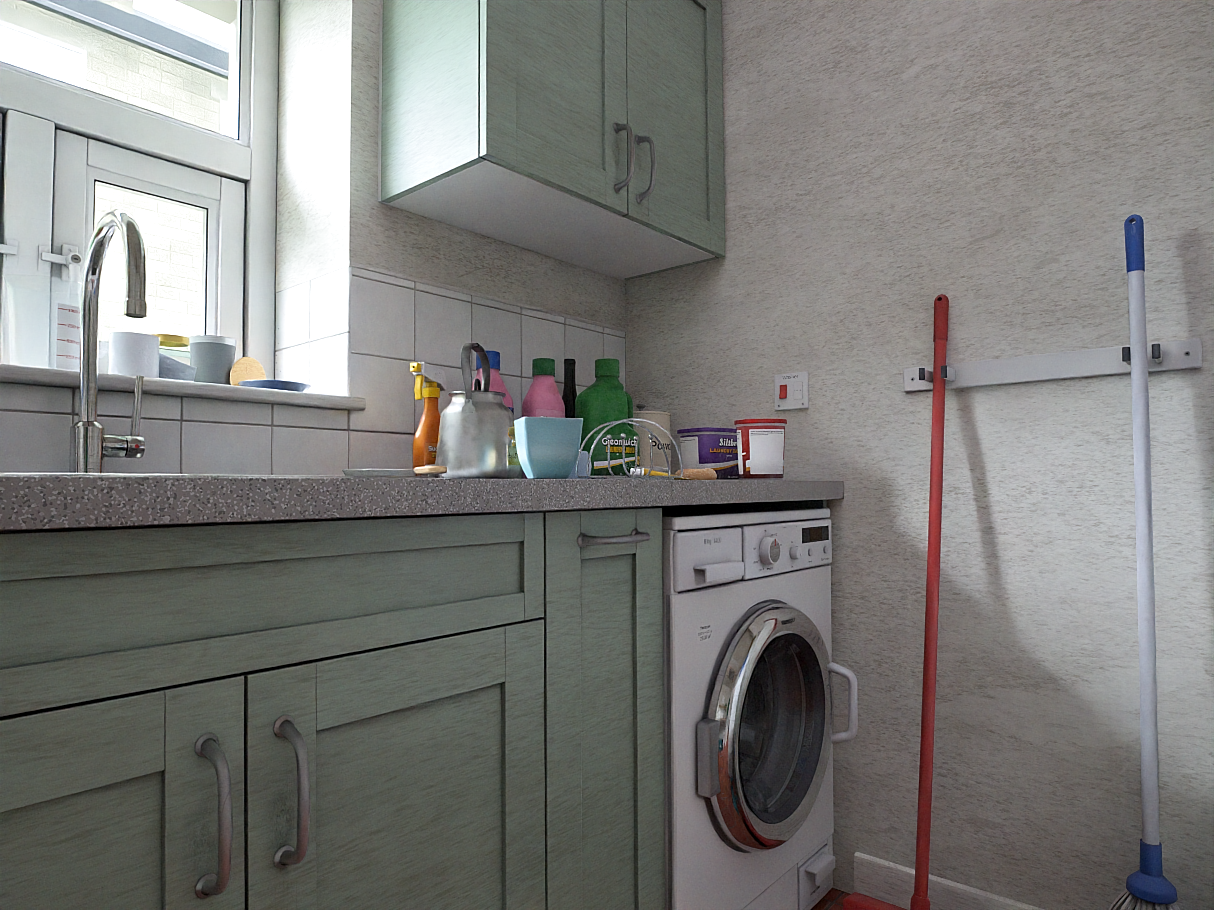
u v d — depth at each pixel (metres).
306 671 0.755
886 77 1.625
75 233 1.373
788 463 1.761
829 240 1.705
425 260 1.586
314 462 1.386
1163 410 1.296
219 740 0.689
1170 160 1.294
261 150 1.627
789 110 1.776
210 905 0.678
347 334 1.447
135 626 0.646
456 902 0.898
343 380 1.454
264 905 0.715
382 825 0.825
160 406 1.189
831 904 1.606
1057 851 1.386
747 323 1.840
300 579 0.761
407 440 1.542
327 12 1.526
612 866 1.117
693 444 1.670
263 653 0.723
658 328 2.017
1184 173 1.281
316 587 0.774
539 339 1.837
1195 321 1.268
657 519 1.209
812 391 1.726
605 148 1.526
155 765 0.648
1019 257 1.449
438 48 1.376
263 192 1.628
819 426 1.713
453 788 0.899
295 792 0.743
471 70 1.312
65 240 1.361
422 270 1.579
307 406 1.382
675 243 1.764
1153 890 1.185
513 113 1.333
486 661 0.933
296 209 1.591
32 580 0.591
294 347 1.584
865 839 1.623
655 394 2.019
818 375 1.717
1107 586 1.345
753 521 1.402
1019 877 1.426
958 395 1.518
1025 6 1.447
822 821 1.601
